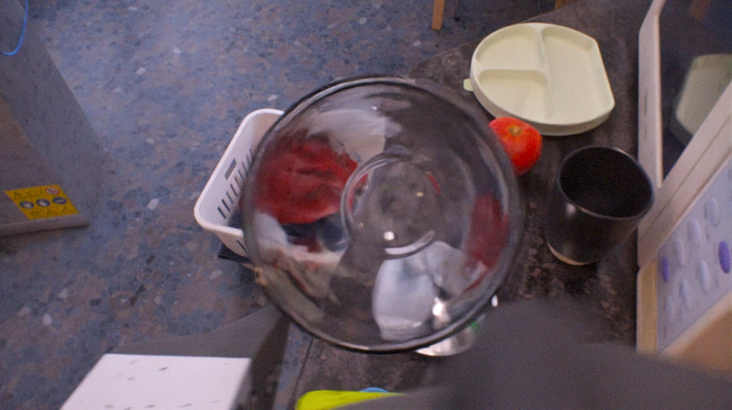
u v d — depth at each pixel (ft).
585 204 1.836
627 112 2.210
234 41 7.026
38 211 5.139
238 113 6.302
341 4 7.478
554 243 1.739
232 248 4.796
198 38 7.057
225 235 4.562
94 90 6.506
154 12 7.360
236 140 4.925
